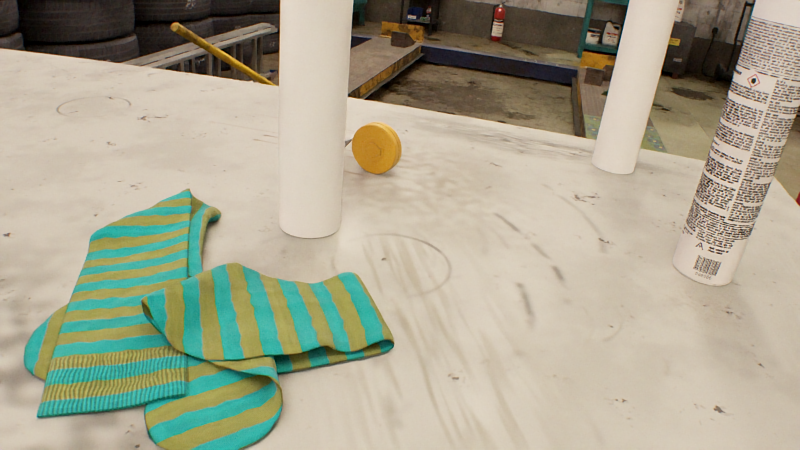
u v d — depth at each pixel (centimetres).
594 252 47.0
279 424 28.0
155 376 29.0
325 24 37.1
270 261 41.1
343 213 48.8
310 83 38.8
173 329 31.2
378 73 414.9
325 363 31.9
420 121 73.8
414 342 34.7
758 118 37.8
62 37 280.6
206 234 43.5
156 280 36.3
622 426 29.9
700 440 29.3
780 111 37.2
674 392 32.6
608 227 51.5
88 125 62.1
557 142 71.9
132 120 64.7
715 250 42.6
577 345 35.8
